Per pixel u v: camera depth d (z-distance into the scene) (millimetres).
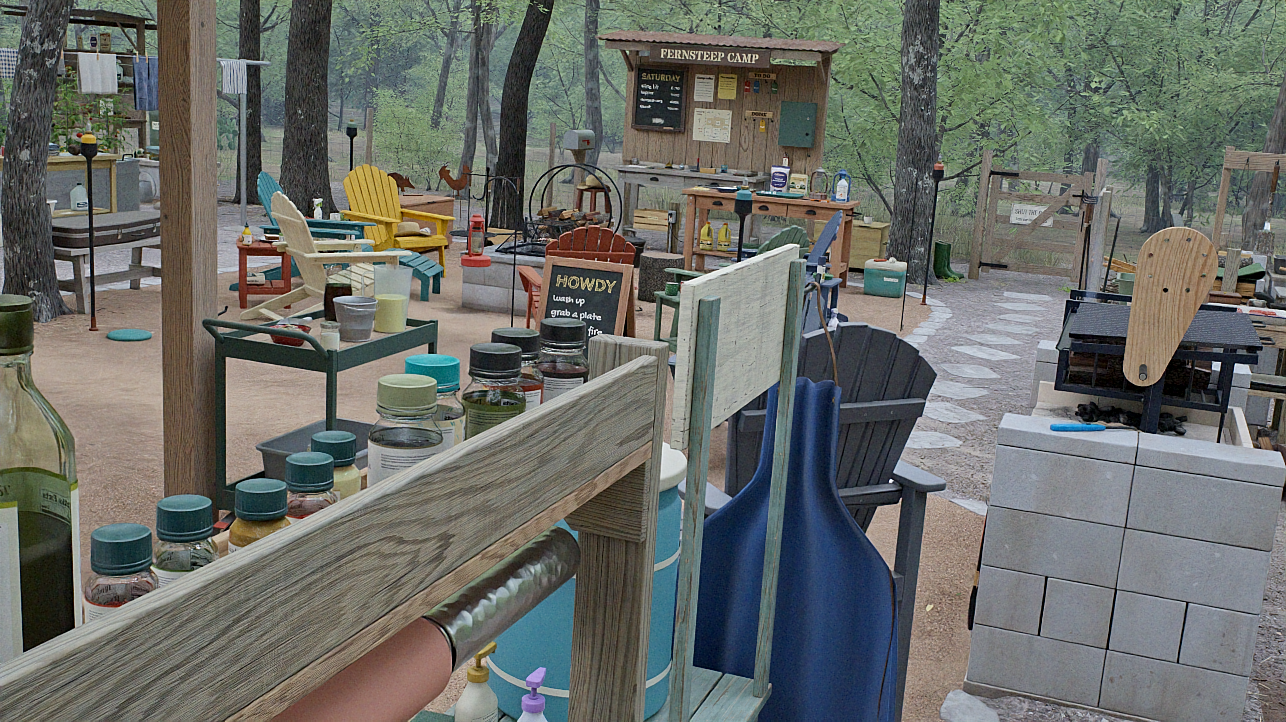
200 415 4784
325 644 923
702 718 2180
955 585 5057
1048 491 3944
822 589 2318
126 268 10961
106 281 9462
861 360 3076
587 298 7063
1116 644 3954
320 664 921
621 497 1538
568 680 2068
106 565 828
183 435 4782
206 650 798
